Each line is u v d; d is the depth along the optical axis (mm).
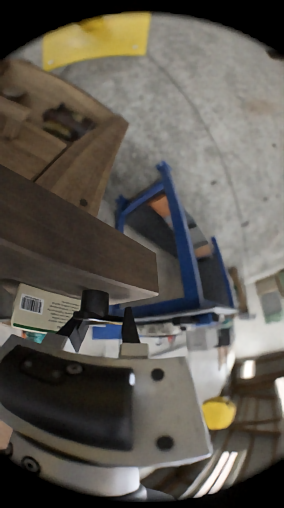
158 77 302
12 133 69
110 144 260
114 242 98
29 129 98
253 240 1587
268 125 393
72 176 145
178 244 501
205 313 399
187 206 1131
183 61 197
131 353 67
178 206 570
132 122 542
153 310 477
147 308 498
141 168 820
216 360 1814
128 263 102
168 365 52
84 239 78
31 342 52
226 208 1125
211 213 1195
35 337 158
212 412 765
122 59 195
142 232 1127
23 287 87
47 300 103
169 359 55
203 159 740
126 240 109
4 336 294
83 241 77
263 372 2382
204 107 432
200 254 1478
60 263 62
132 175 866
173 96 399
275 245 1702
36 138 108
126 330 89
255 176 778
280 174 687
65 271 67
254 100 288
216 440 900
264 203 1005
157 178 893
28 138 98
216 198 1033
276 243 1647
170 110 476
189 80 299
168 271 1459
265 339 2799
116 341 696
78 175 154
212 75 240
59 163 132
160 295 1192
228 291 1208
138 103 442
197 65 204
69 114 299
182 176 873
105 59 181
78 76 240
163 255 1495
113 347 665
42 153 115
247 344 3143
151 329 518
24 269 65
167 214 920
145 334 529
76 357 52
